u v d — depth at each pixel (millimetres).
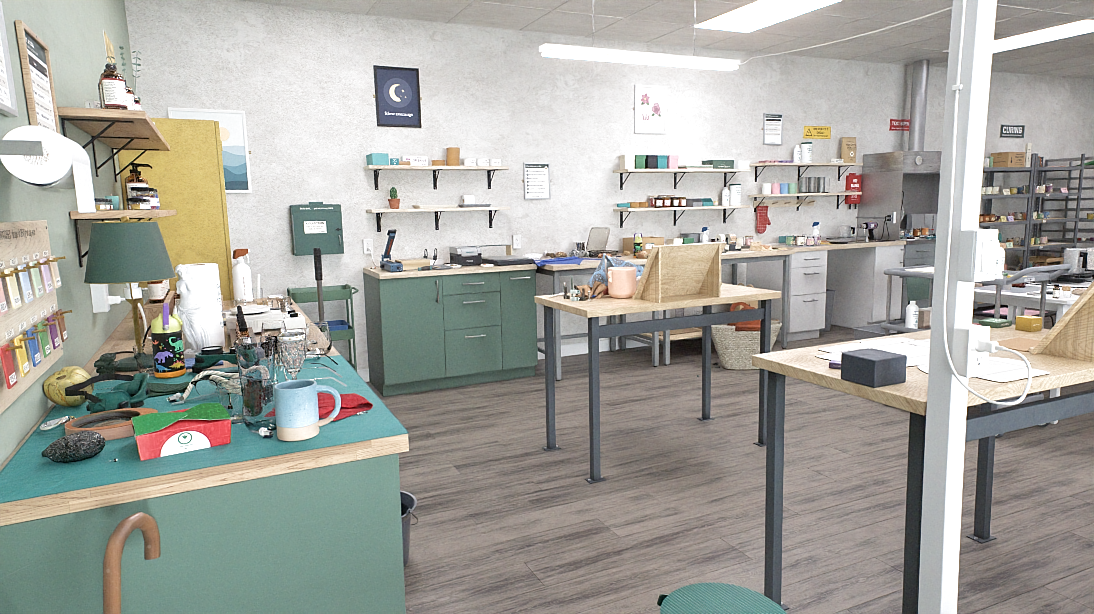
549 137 5845
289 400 1354
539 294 5975
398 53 5227
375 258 5326
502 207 5496
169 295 2784
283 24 4868
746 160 6791
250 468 1280
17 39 1712
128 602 1221
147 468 1250
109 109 2093
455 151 5338
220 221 3538
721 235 6138
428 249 5500
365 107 5167
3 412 1340
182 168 3439
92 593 1196
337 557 1371
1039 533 2820
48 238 1728
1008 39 6455
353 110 5132
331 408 1559
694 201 6439
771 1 4936
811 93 7050
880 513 2998
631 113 6165
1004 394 1824
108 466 1266
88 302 2261
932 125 7875
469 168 5340
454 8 4964
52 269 1673
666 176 6406
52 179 1378
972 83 1530
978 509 2763
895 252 6986
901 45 6591
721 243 3514
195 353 2168
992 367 2000
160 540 1230
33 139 1359
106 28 3417
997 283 3808
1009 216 7947
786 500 3134
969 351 1575
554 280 5171
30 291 1449
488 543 2788
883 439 3900
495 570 2584
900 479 3352
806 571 2544
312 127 5023
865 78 7346
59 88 2142
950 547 1689
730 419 4289
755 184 6875
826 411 4420
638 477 3417
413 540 2828
